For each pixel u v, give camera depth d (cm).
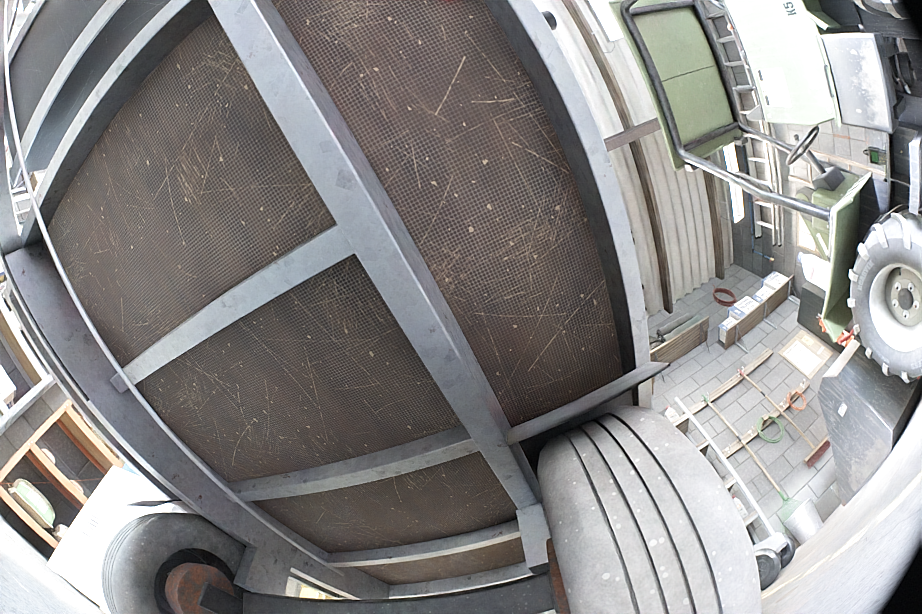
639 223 311.0
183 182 38.9
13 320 92.3
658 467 20.2
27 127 27.8
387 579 92.9
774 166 176.7
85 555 56.5
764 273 255.0
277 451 60.1
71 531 62.7
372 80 33.6
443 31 30.6
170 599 38.0
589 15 224.5
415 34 31.0
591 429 31.5
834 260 46.1
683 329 275.8
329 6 29.4
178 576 42.9
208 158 37.6
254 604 48.3
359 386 51.3
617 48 233.9
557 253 41.1
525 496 45.8
